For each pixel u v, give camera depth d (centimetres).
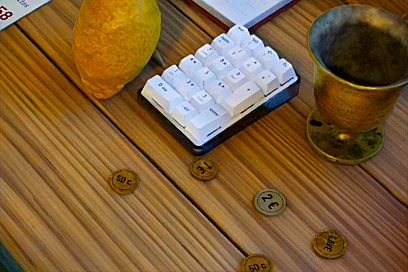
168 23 87.9
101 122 79.5
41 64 83.7
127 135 78.9
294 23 88.8
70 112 80.1
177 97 78.1
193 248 71.6
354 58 77.5
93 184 75.2
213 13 88.2
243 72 80.6
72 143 77.8
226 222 73.3
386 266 71.2
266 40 87.0
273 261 71.1
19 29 87.3
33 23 87.1
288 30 88.1
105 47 75.1
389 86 68.8
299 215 74.1
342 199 75.3
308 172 76.9
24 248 70.8
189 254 71.2
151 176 76.0
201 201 74.5
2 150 77.0
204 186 75.5
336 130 78.6
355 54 77.2
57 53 84.7
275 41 87.0
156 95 78.8
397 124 80.9
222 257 71.2
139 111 80.5
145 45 76.2
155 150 77.7
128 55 75.8
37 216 72.8
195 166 76.4
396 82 69.8
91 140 78.2
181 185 75.5
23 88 81.7
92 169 76.2
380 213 74.5
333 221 73.8
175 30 87.3
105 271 69.9
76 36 76.6
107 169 76.2
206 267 70.5
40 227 72.2
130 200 74.3
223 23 87.8
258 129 79.8
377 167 77.6
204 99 78.1
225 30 87.6
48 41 85.6
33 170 75.8
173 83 79.6
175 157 77.4
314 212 74.3
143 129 79.2
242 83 79.7
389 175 77.1
